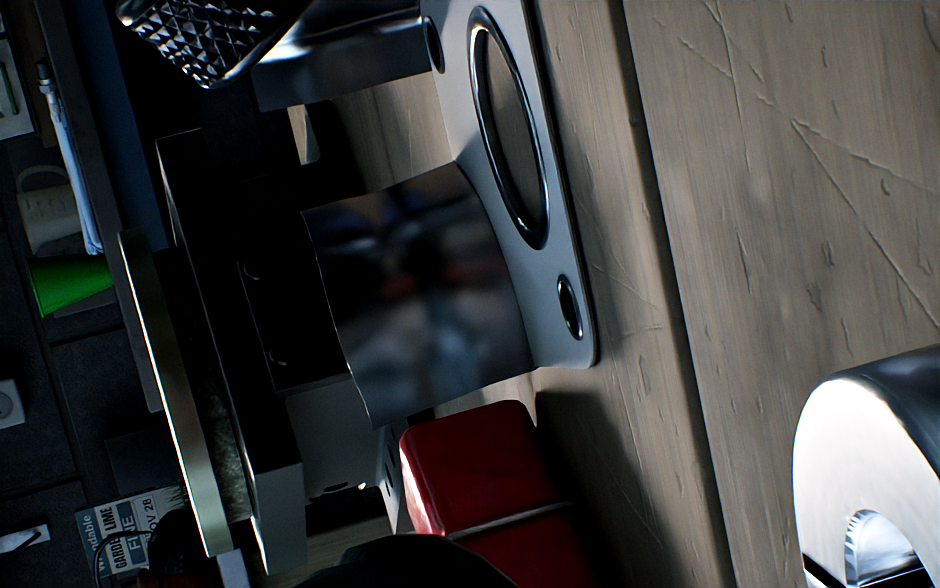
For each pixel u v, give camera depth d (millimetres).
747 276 228
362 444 583
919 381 99
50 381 2940
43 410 2948
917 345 184
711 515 275
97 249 2392
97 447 2978
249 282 522
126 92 2215
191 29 148
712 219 235
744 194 221
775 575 250
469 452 368
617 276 288
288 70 375
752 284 227
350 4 364
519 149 329
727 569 277
